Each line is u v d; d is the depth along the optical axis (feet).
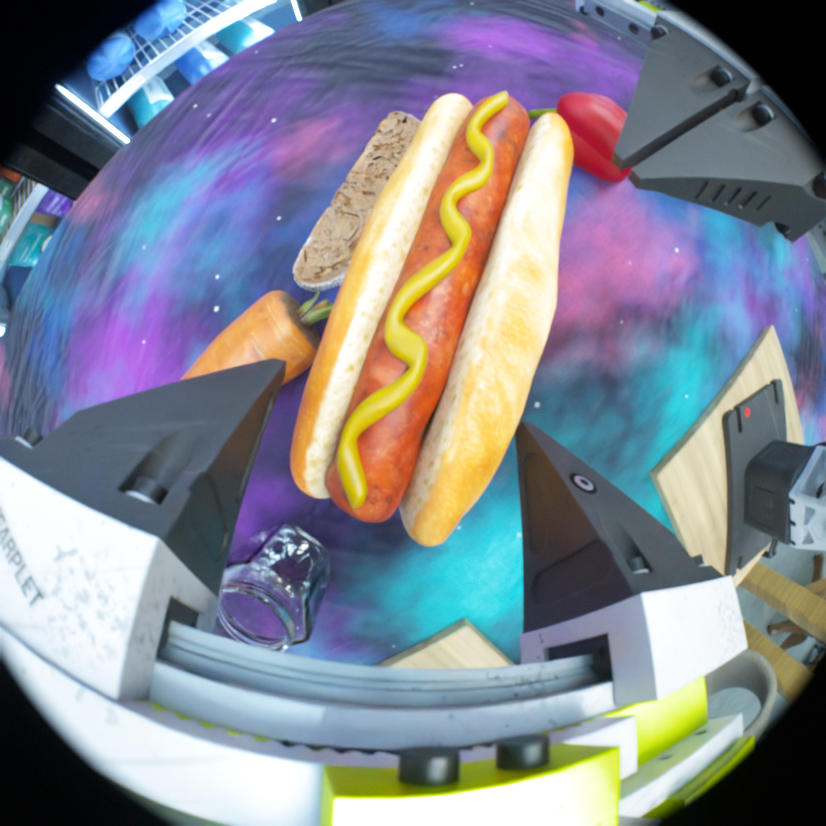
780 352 0.784
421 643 0.890
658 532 0.217
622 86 0.746
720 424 0.804
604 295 0.822
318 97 0.763
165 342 0.827
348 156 0.787
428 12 0.717
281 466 0.856
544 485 0.274
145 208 0.787
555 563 0.231
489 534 0.873
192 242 0.803
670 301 0.821
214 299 0.819
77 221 0.779
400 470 0.283
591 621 0.173
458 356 0.282
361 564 0.879
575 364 0.837
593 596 0.181
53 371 0.828
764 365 0.788
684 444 0.815
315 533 0.871
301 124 0.773
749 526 0.779
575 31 0.716
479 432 0.266
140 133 0.752
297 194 0.796
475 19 0.721
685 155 0.181
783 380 0.792
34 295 0.799
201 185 0.786
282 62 0.741
